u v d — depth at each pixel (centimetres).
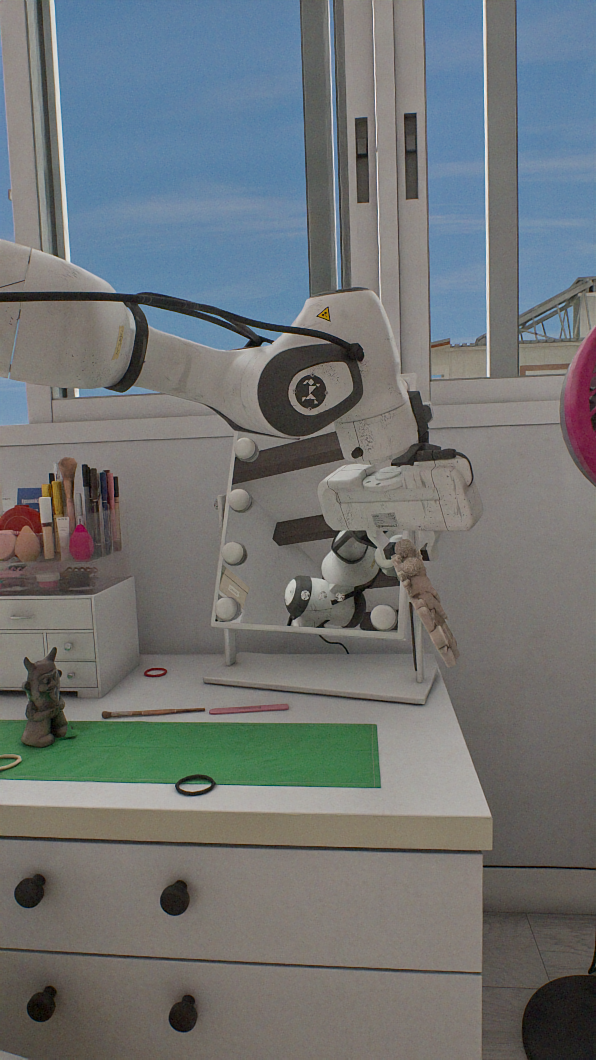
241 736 81.5
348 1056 66.5
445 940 63.8
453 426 112.1
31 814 66.3
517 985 103.4
